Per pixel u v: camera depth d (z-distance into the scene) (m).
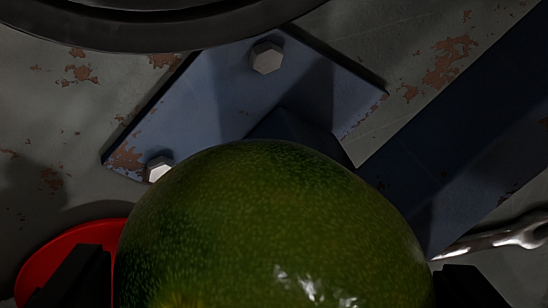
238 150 0.132
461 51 0.313
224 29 0.227
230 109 0.303
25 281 0.337
